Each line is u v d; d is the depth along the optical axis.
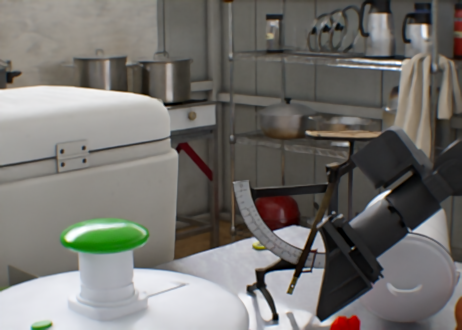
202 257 1.569
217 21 5.117
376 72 4.403
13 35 4.128
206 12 5.112
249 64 5.035
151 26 4.745
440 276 1.180
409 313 1.214
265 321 1.251
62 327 0.753
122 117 1.479
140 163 1.504
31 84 4.243
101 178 1.446
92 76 4.017
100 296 0.779
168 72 4.254
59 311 0.792
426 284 1.183
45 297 0.830
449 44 4.069
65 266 1.425
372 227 1.026
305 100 4.773
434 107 3.604
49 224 1.385
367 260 1.016
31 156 1.354
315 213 4.844
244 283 1.422
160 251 1.576
